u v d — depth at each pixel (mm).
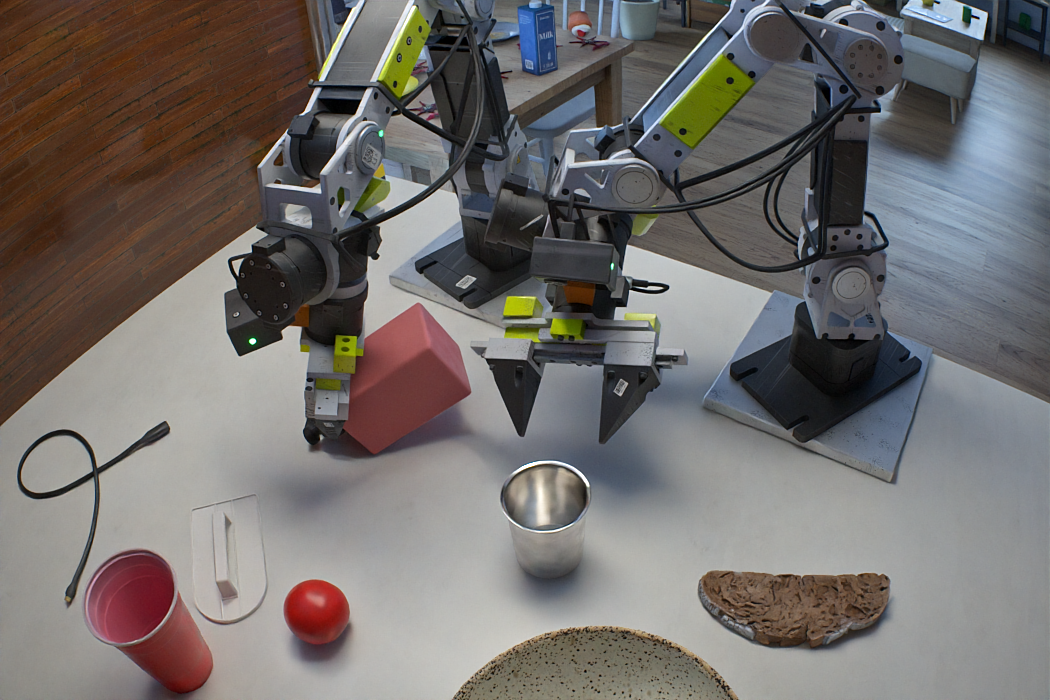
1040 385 1980
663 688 530
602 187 660
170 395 889
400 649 623
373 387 738
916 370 795
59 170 839
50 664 596
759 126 3367
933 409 777
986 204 2807
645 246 2647
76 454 819
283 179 634
